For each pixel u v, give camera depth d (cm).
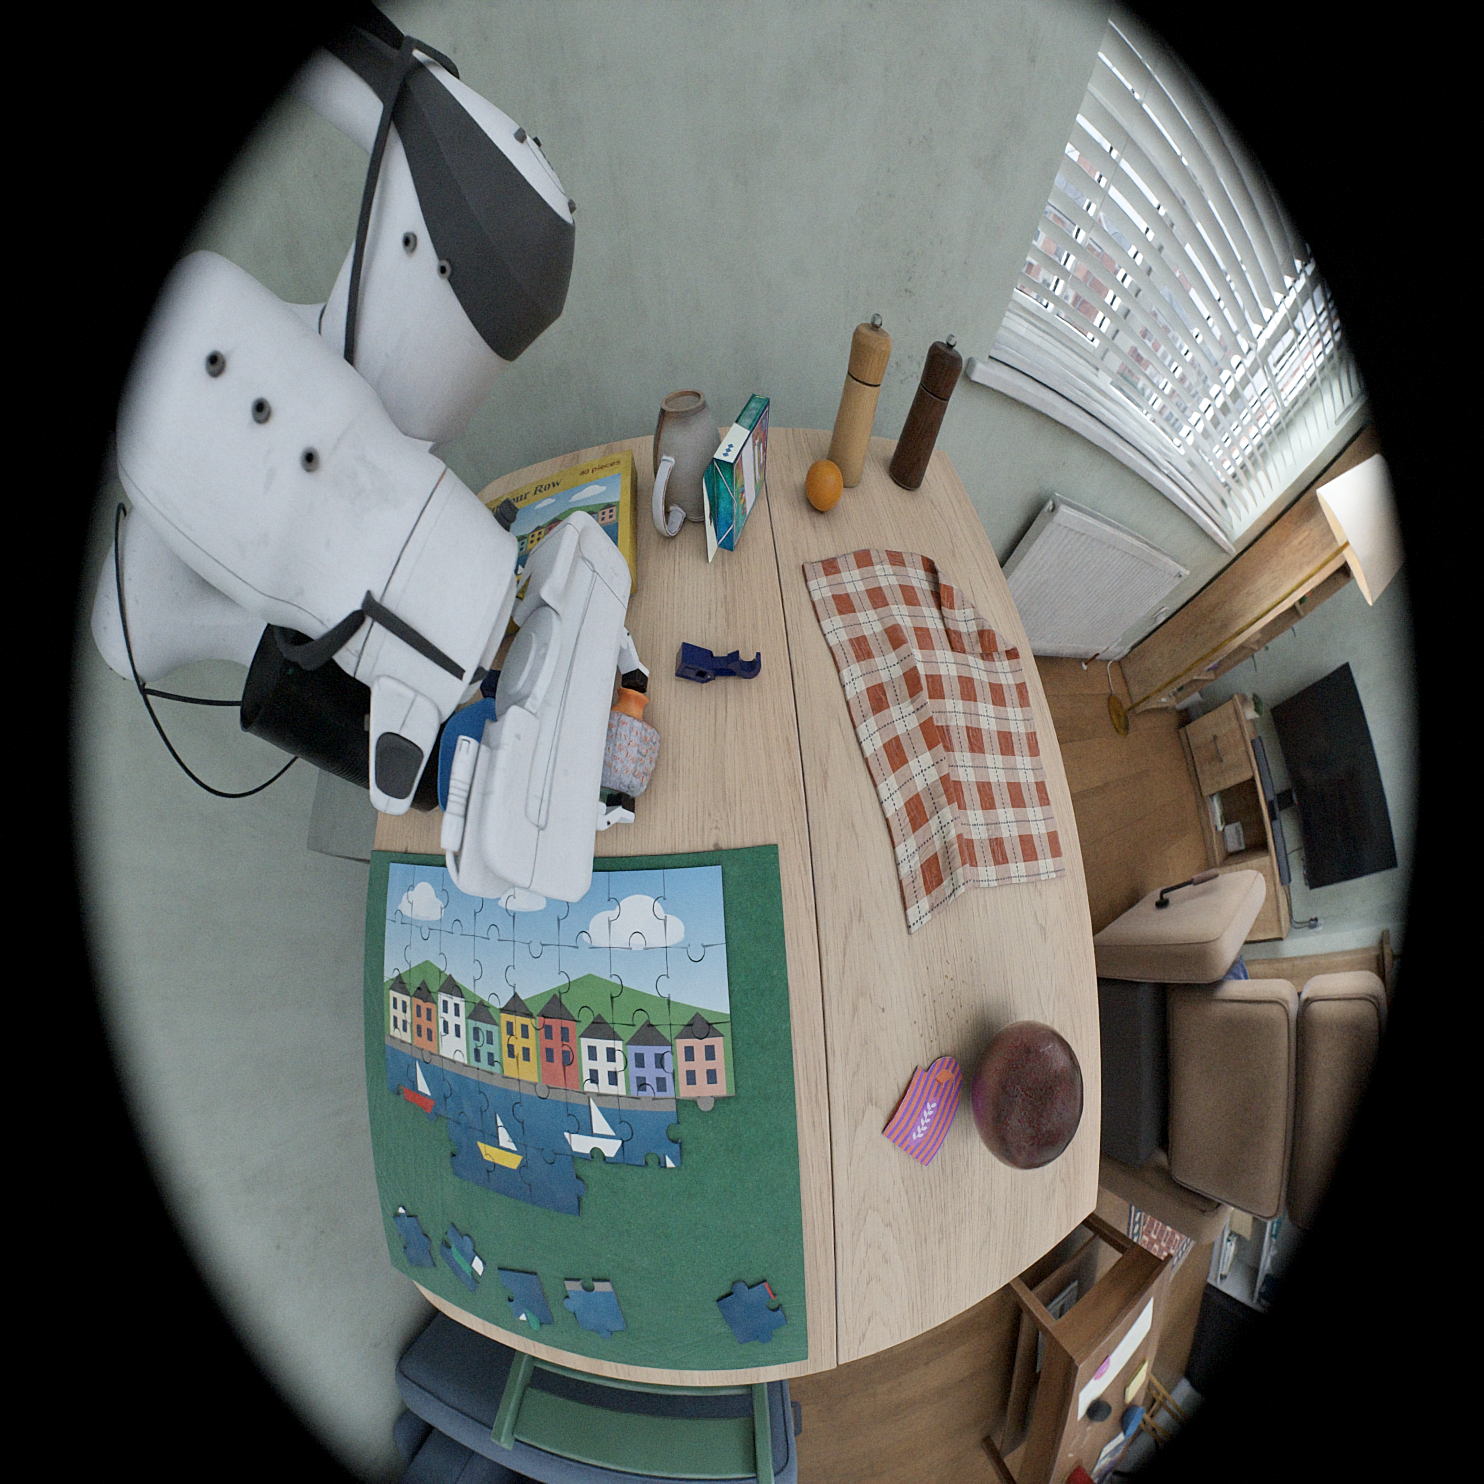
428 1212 15.0
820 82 14.4
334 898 37.0
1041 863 27.1
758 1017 23.7
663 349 42.5
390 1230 13.0
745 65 13.2
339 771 16.0
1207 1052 30.1
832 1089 22.3
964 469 60.9
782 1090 22.0
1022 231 22.4
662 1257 17.1
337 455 5.1
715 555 36.2
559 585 17.0
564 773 17.6
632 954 24.5
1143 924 66.1
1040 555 70.2
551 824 16.3
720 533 34.8
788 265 33.6
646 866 26.7
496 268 6.8
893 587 35.8
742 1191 19.4
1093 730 116.6
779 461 41.9
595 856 27.0
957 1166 19.5
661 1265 16.9
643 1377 12.6
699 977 24.2
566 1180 18.5
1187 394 28.0
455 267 5.9
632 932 25.0
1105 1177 49.5
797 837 28.0
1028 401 42.6
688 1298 15.9
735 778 29.3
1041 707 32.5
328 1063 27.2
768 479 40.6
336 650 6.8
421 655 9.6
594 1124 20.3
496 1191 17.2
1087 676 125.3
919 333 39.9
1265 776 59.4
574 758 18.4
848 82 14.0
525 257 7.3
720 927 25.3
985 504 67.9
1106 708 120.7
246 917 18.2
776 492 39.9
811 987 24.6
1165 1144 38.7
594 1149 19.8
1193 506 45.9
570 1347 12.8
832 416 54.2
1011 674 33.3
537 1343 12.5
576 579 19.6
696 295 36.4
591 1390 22.8
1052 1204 16.6
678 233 29.1
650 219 27.0
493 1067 20.7
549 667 15.8
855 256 31.8
